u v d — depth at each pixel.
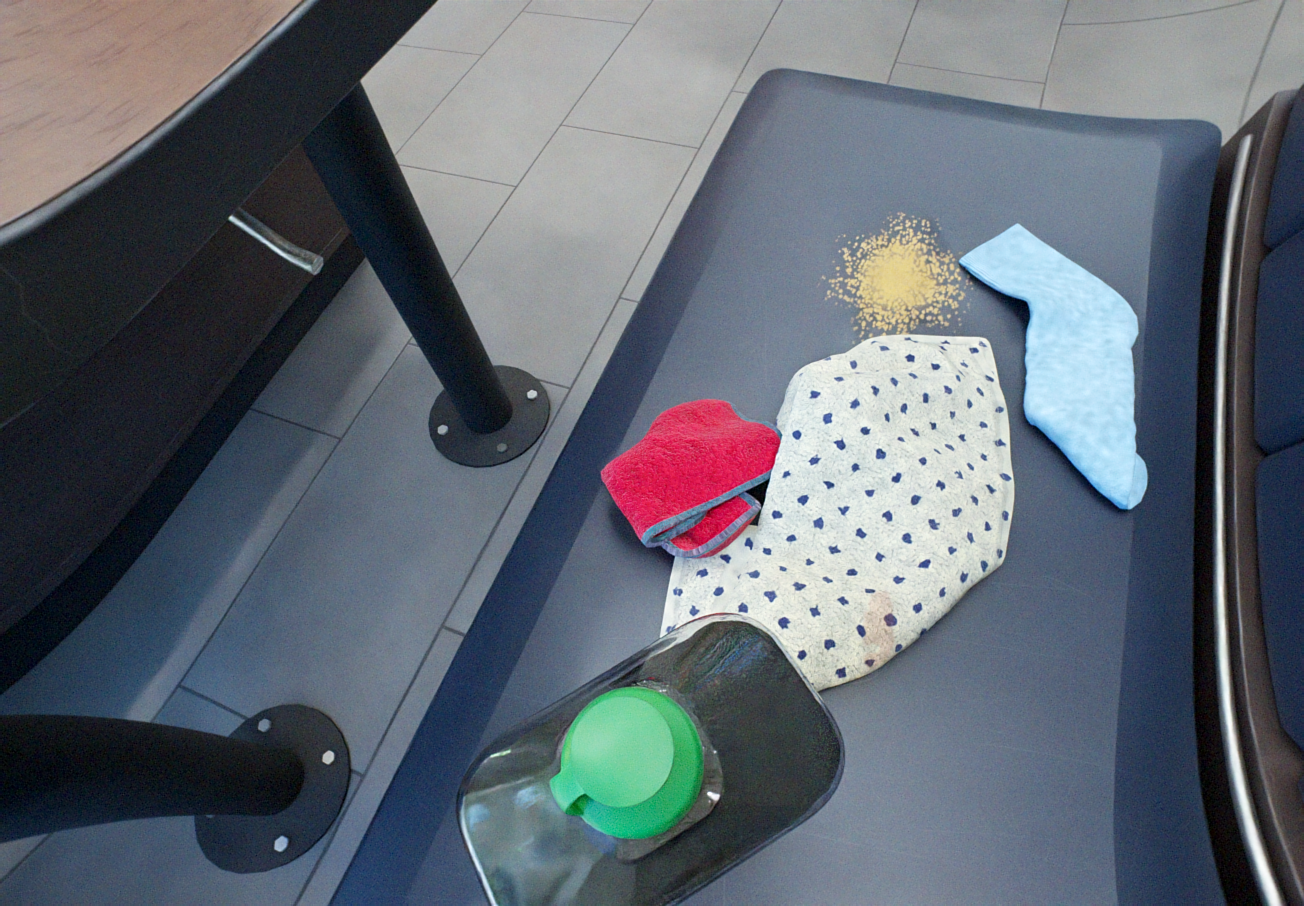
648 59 1.519
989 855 0.351
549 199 1.311
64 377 0.200
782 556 0.425
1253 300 0.507
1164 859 0.349
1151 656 0.394
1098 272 0.535
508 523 0.981
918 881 0.348
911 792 0.369
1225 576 0.414
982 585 0.421
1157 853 0.350
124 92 0.213
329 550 0.982
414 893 0.363
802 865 0.356
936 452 0.433
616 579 0.441
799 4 1.591
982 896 0.343
